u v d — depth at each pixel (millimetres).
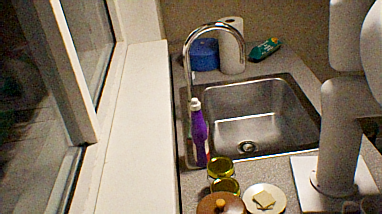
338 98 744
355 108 743
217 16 1740
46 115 1581
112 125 823
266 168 1019
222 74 1547
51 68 615
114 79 950
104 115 798
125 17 1202
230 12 1735
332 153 827
